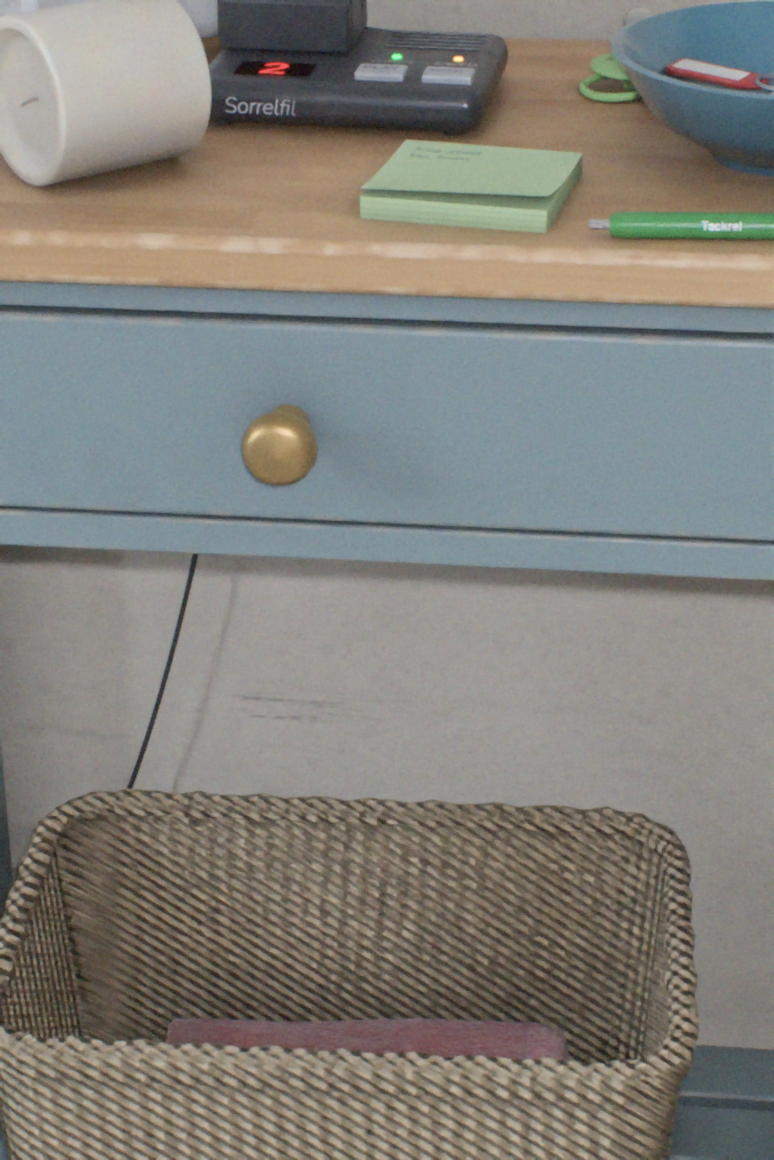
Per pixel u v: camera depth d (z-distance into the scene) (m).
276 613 1.450
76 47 1.019
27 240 1.005
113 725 1.497
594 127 1.125
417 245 0.991
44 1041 1.237
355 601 1.441
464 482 1.042
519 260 0.986
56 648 1.477
